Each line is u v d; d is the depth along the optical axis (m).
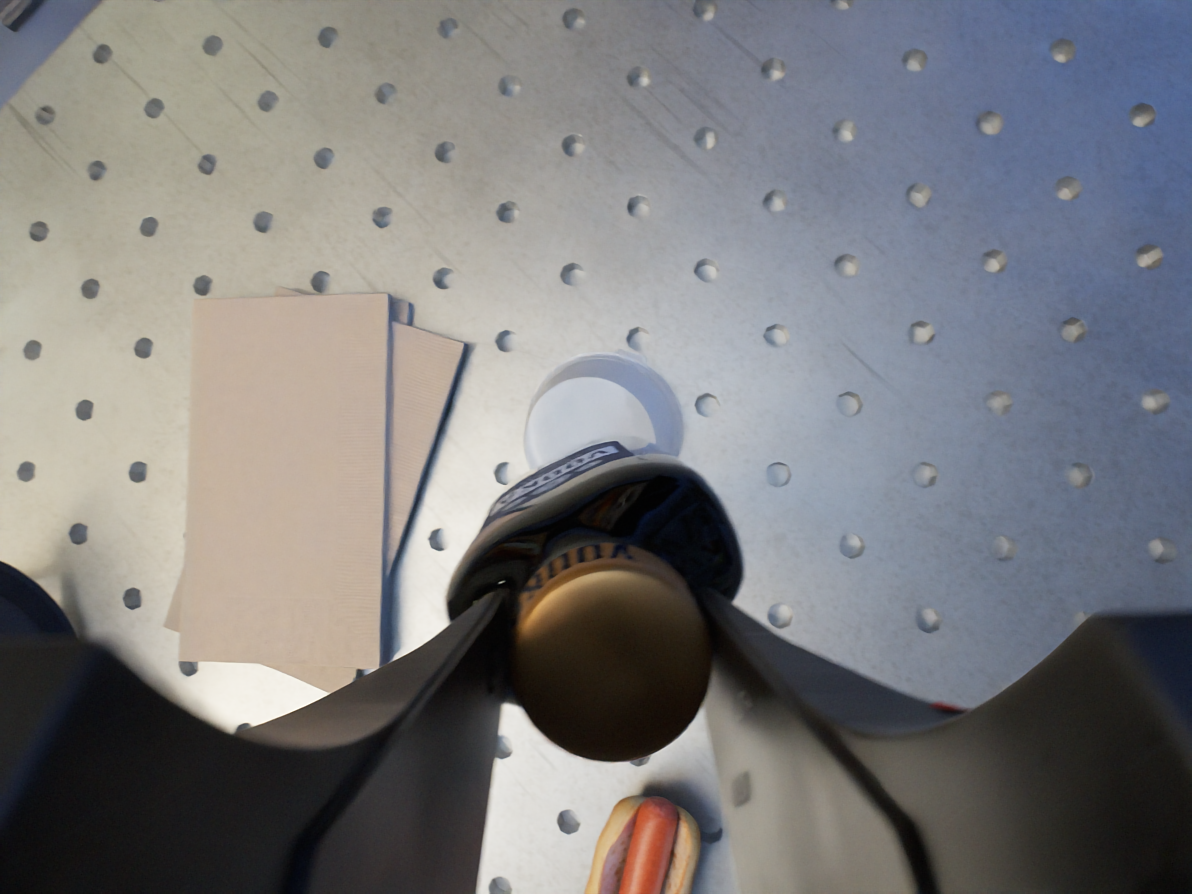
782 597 0.405
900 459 0.402
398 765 0.077
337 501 0.424
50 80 0.484
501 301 0.436
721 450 0.414
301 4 0.465
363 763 0.070
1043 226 0.400
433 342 0.428
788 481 0.409
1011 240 0.402
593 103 0.437
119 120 0.476
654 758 0.408
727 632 0.113
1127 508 0.386
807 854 0.080
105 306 0.468
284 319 0.435
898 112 0.414
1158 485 0.385
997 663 0.389
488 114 0.444
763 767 0.097
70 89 0.482
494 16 0.448
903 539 0.399
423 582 0.431
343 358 0.429
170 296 0.463
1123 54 0.401
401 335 0.431
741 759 0.110
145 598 0.452
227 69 0.468
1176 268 0.391
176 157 0.469
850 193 0.414
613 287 0.428
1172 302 0.390
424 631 0.429
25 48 0.565
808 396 0.410
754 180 0.422
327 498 0.425
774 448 0.411
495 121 0.443
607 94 0.436
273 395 0.433
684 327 0.421
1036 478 0.393
